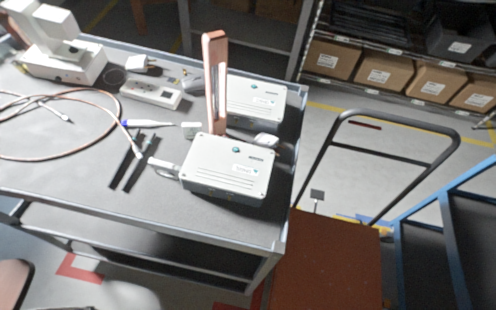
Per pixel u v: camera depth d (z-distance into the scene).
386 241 1.551
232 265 0.925
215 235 0.582
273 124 0.702
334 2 1.974
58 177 0.608
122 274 1.347
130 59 0.805
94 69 0.755
